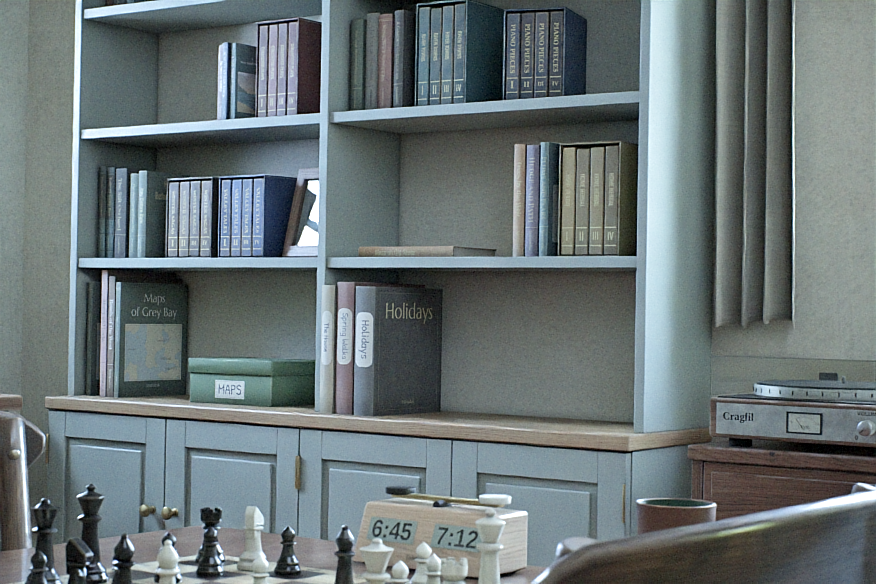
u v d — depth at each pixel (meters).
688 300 3.262
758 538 0.986
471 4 3.482
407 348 3.568
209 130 3.804
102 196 4.074
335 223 3.614
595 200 3.279
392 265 3.487
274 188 3.810
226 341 4.102
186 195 3.935
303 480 3.531
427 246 3.498
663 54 3.173
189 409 3.722
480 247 3.664
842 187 3.204
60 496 3.974
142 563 1.713
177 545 1.845
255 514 1.678
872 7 3.176
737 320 3.273
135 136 3.970
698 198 3.292
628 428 3.254
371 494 3.426
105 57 4.115
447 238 3.716
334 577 1.644
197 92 4.176
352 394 3.508
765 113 3.253
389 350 3.518
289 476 3.554
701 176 3.302
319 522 3.503
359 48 3.613
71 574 1.435
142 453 3.826
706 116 3.317
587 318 3.500
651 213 3.141
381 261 3.504
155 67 4.251
